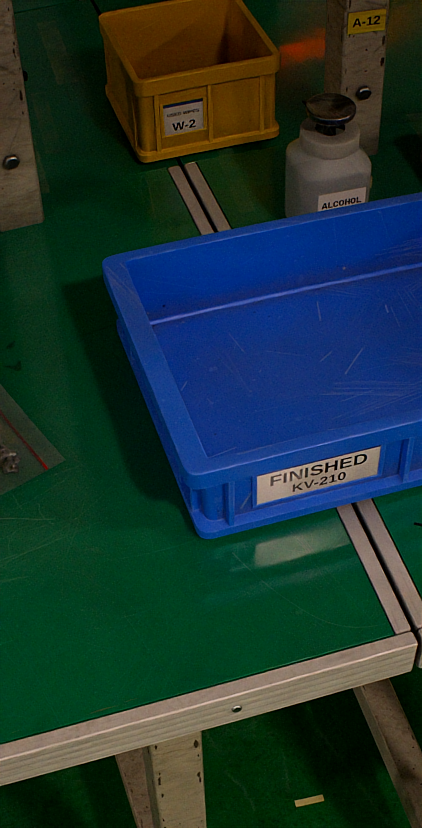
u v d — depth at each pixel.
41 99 1.123
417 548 0.818
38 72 1.150
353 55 0.958
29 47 1.178
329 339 0.915
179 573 0.815
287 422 0.872
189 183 1.051
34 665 0.782
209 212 1.016
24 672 0.780
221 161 1.053
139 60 1.093
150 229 1.005
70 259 0.989
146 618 0.797
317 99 0.915
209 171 1.046
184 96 1.005
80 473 0.865
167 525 0.837
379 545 0.821
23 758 0.753
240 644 0.784
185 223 1.008
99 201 1.029
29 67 1.156
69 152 1.073
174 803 0.998
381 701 1.475
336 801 1.592
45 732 0.757
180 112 1.017
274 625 0.790
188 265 0.895
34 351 0.933
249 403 0.883
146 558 0.823
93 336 0.939
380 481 0.832
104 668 0.779
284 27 1.179
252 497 0.808
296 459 0.778
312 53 1.149
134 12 1.049
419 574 0.807
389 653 0.777
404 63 1.136
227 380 0.896
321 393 0.886
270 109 1.040
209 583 0.810
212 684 0.770
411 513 0.834
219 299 0.932
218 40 1.097
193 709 0.763
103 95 1.121
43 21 1.206
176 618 0.796
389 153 1.053
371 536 0.827
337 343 0.913
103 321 0.947
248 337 0.919
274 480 0.801
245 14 1.035
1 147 0.943
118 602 0.805
